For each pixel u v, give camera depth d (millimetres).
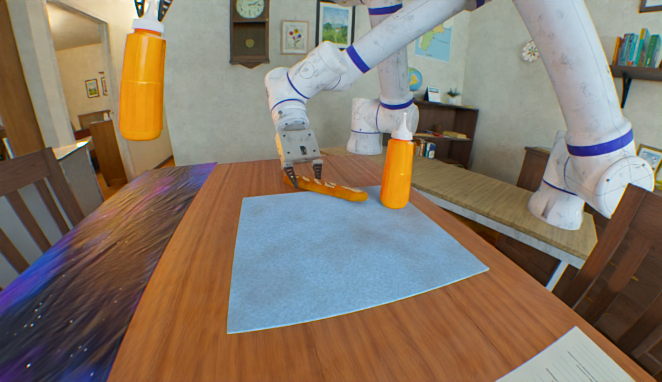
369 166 784
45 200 398
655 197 235
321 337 225
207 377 170
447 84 2102
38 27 855
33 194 422
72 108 3496
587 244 489
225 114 1644
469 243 391
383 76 896
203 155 1720
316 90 583
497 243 1537
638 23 680
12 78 816
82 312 193
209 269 303
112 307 212
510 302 263
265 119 1766
